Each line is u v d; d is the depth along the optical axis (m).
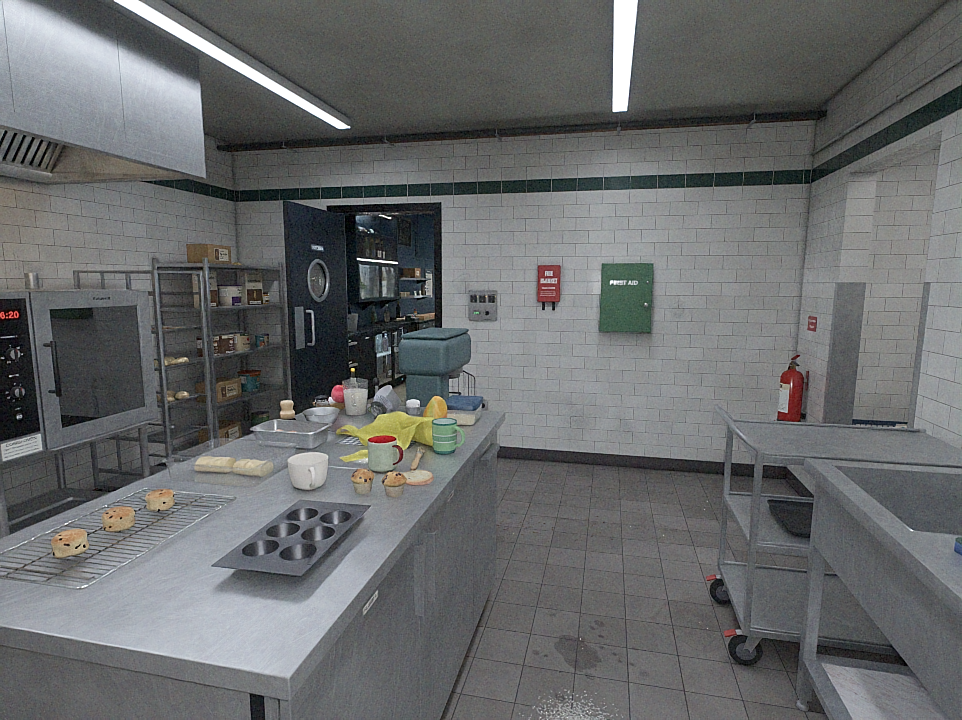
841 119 3.404
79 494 3.257
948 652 1.114
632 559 2.972
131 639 0.904
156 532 1.255
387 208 4.610
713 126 3.985
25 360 2.441
